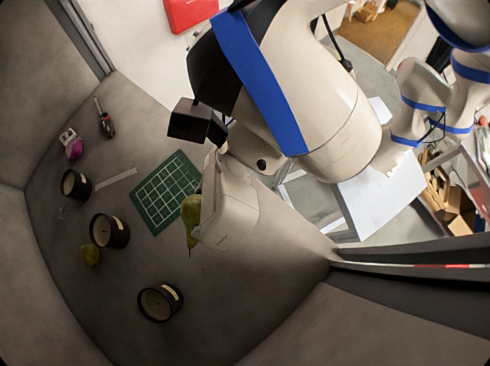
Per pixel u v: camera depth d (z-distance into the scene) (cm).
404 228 127.0
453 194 91.9
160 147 49.1
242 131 23.5
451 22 5.3
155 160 48.0
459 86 17.5
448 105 22.6
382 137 48.3
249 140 23.2
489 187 44.5
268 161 24.2
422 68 23.5
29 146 41.5
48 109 42.9
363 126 12.4
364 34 217.2
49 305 27.1
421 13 87.5
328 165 14.5
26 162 42.7
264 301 38.0
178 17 64.0
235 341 34.7
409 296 13.3
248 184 27.3
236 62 9.4
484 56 9.3
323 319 25.0
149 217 43.4
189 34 82.8
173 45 81.3
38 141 45.0
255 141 23.0
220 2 77.0
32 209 42.9
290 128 12.5
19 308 17.3
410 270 15.0
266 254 41.3
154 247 41.5
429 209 102.7
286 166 95.0
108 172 47.2
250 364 27.8
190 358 32.5
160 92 100.1
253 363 27.5
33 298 23.4
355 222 51.8
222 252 41.5
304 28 8.9
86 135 51.5
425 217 128.6
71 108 53.4
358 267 27.5
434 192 94.5
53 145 51.3
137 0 45.0
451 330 5.5
